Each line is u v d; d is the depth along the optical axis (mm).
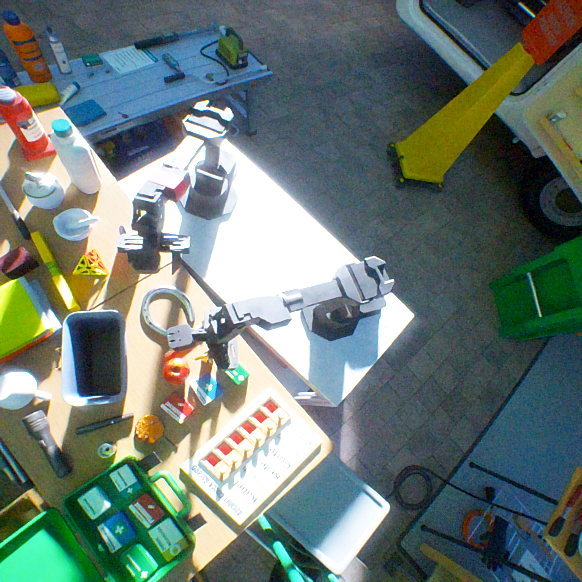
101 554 650
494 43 2258
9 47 1869
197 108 781
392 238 2148
